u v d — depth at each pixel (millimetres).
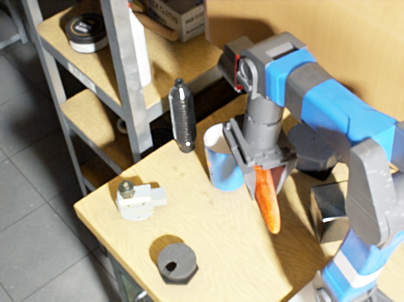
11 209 2379
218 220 1215
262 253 1160
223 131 1005
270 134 937
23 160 2541
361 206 711
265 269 1138
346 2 802
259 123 919
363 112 723
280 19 908
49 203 2388
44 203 2391
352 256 832
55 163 2521
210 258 1159
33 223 2330
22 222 2336
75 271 2184
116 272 1425
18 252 2249
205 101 1620
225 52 935
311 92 760
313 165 1256
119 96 1344
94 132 1642
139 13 1444
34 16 1514
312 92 760
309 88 764
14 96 2798
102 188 1283
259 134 936
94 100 1723
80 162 1906
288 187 1259
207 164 1310
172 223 1216
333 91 755
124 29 1151
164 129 1602
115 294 2116
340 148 737
